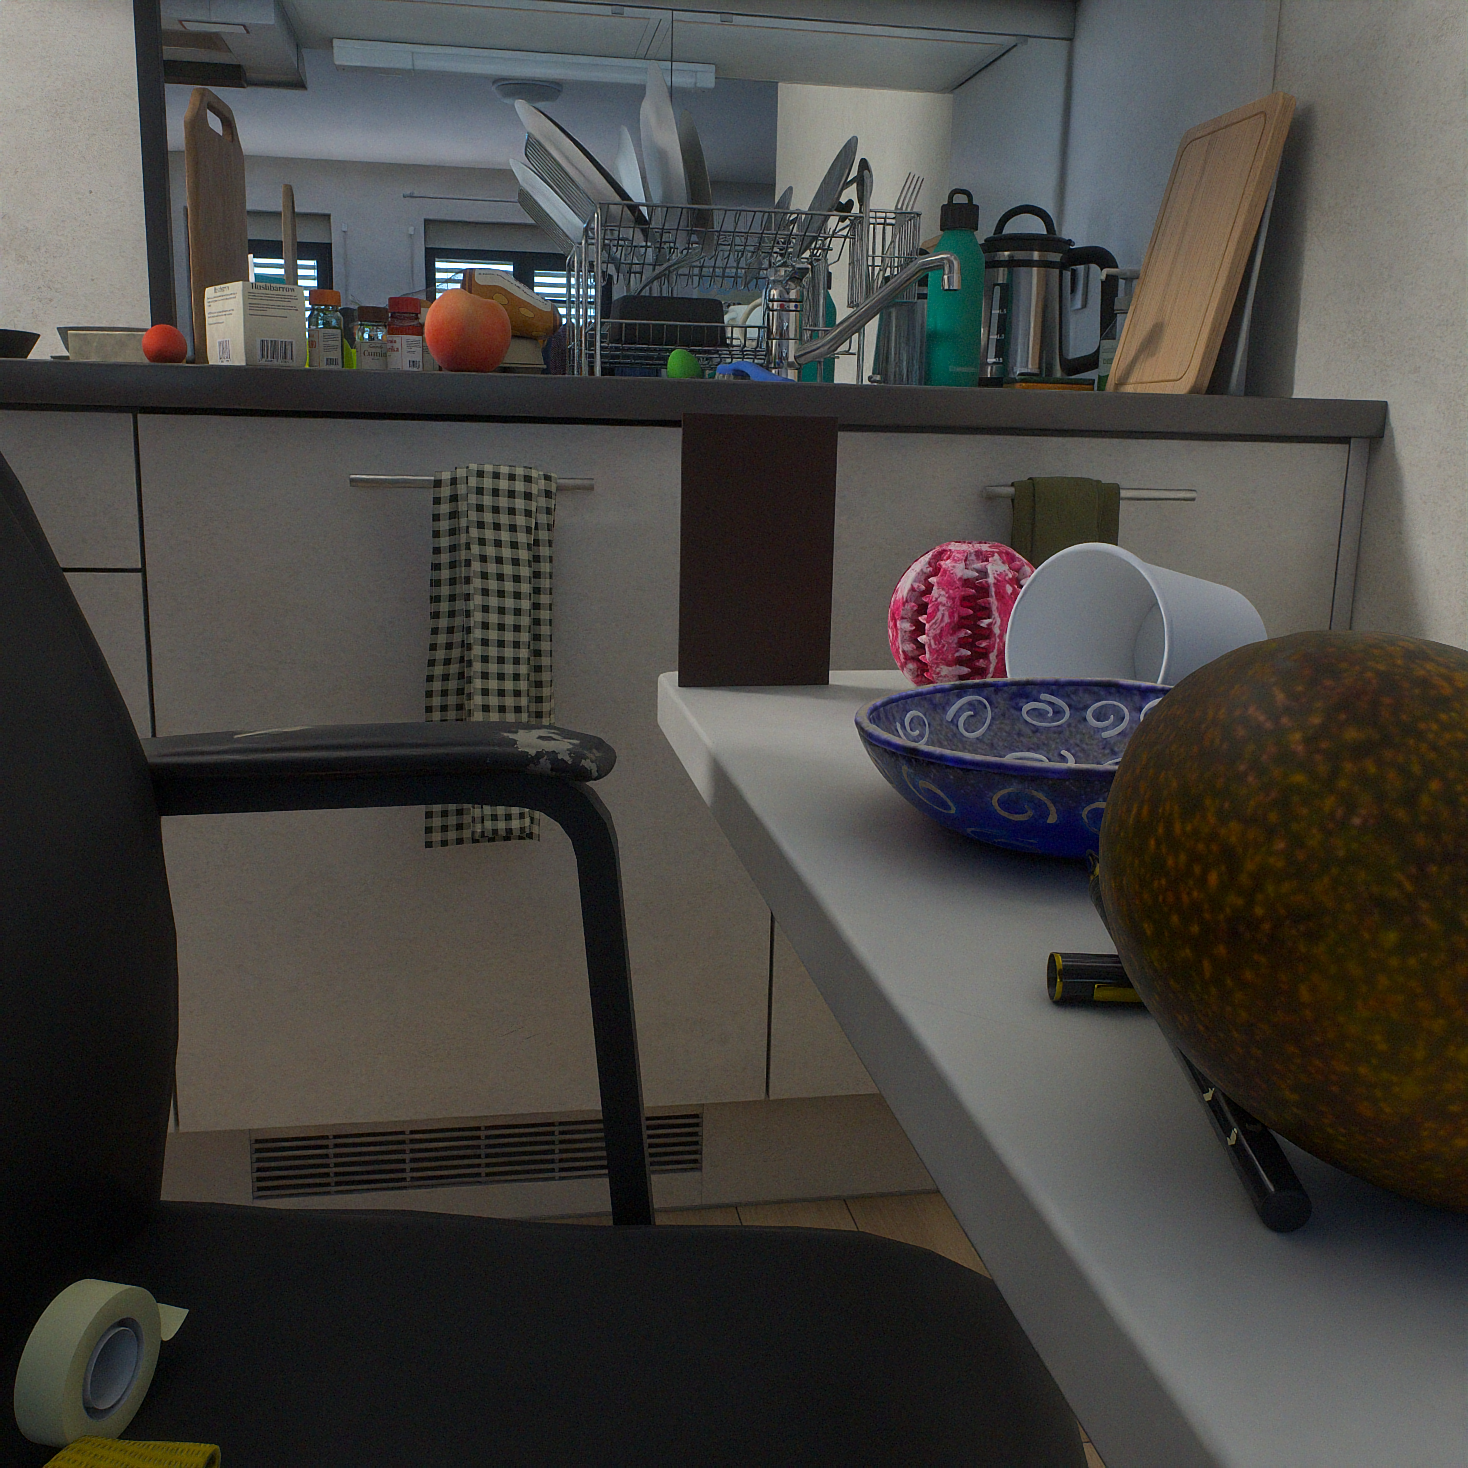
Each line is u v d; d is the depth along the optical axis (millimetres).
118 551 1312
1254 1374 174
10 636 575
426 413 1316
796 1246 623
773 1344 563
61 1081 554
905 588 586
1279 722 191
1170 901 200
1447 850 179
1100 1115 240
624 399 1341
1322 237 1584
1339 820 183
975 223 1817
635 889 1461
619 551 1389
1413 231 1429
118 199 2026
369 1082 1455
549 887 1446
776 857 403
